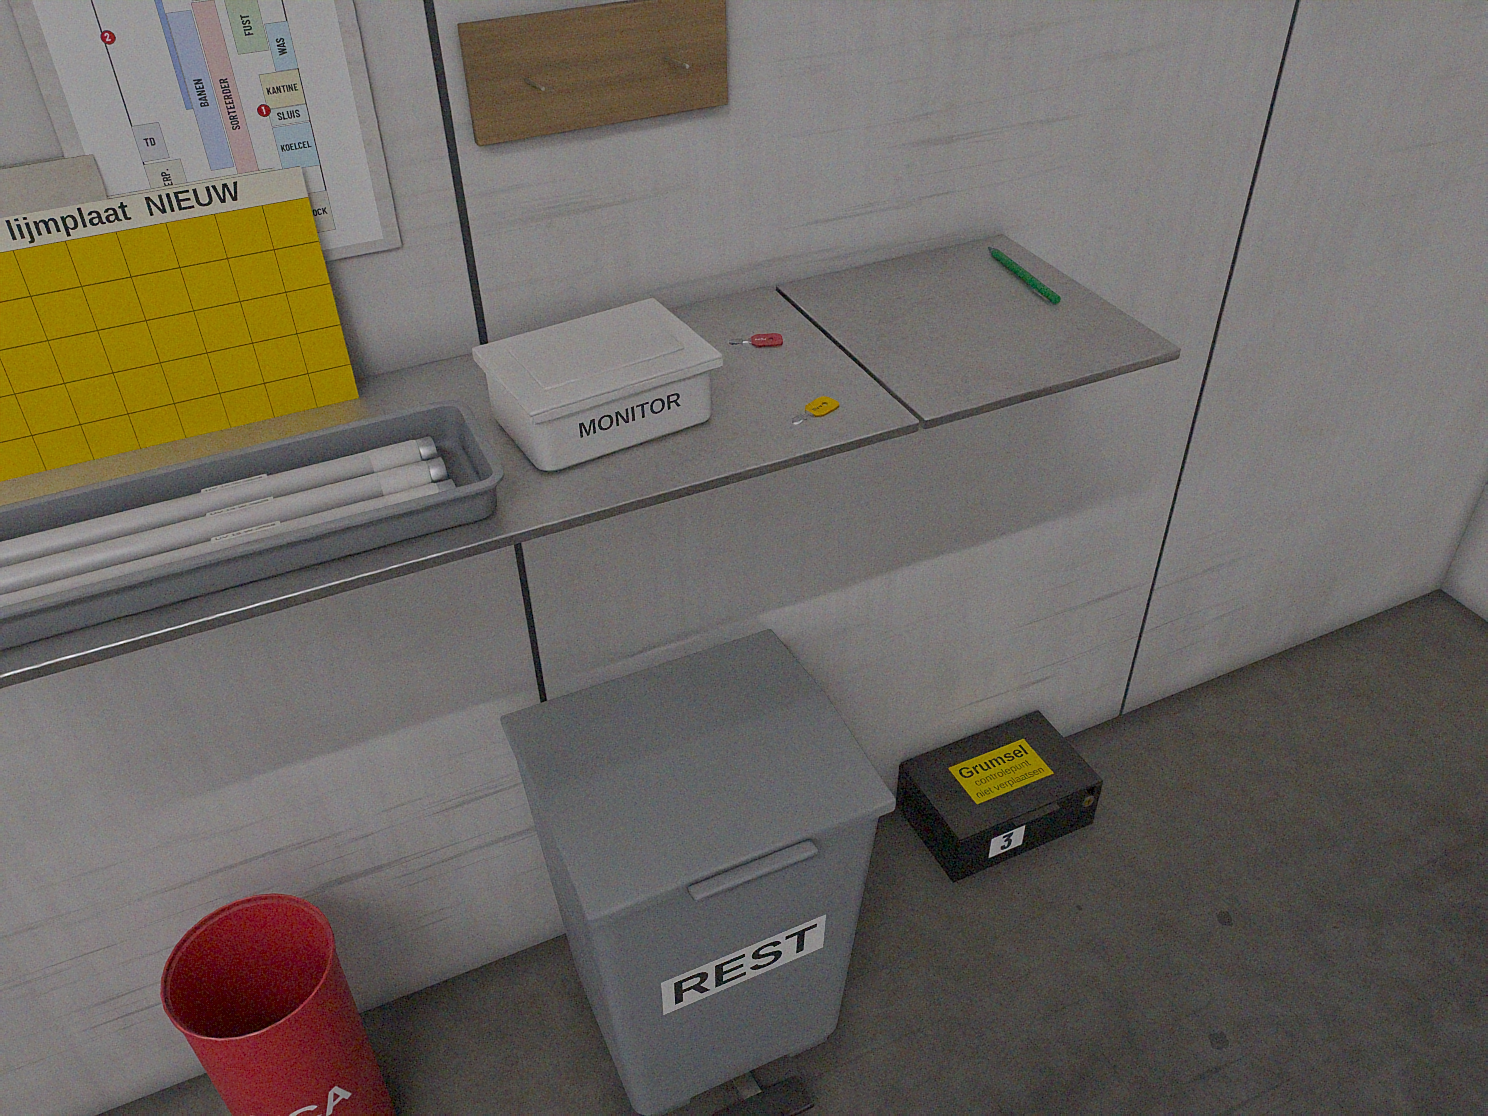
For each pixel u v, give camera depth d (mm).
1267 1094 1568
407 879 1565
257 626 1254
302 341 1074
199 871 1407
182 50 929
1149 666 2050
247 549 879
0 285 954
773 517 1481
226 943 1360
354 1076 1380
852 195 1269
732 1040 1492
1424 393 1943
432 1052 1630
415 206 1079
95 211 959
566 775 1309
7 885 1302
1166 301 1564
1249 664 2195
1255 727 2074
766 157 1201
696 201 1196
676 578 1469
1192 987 1690
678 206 1190
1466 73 1565
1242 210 1530
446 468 1022
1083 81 1313
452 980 1715
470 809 1542
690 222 1206
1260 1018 1652
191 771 1322
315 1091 1326
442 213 1093
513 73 1039
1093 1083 1584
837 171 1245
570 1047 1633
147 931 1424
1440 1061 1598
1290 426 1836
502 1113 1563
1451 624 2272
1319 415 1852
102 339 1004
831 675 1700
